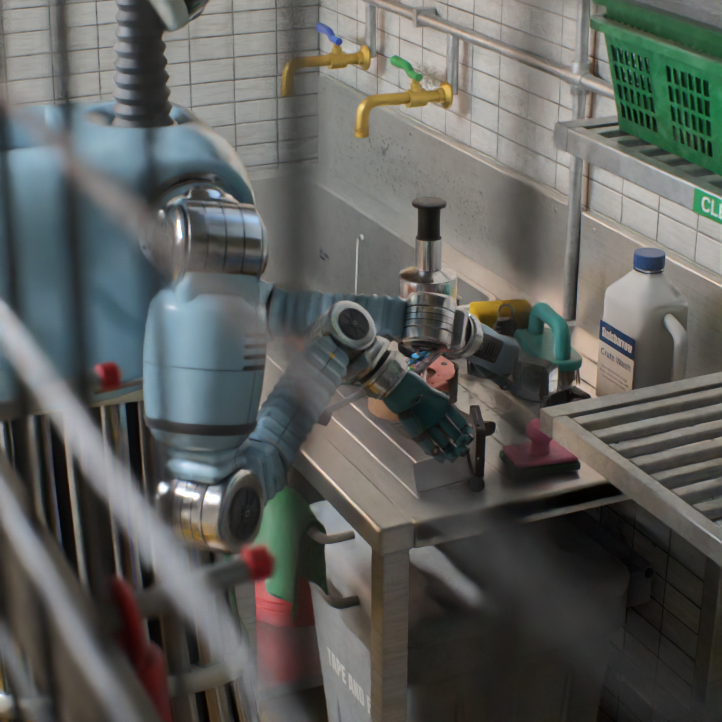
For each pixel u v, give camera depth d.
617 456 1.894
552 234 2.704
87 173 0.237
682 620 2.568
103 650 0.303
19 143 1.865
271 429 1.797
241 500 1.685
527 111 0.126
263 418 1.799
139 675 0.630
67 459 1.807
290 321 0.180
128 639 0.618
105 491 1.863
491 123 2.877
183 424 1.625
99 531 0.294
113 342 1.739
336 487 2.147
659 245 2.448
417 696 2.327
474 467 2.118
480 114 2.909
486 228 2.914
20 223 1.659
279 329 2.204
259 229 1.641
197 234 1.613
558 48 2.628
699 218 2.352
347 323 1.911
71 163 0.244
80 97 3.337
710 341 2.340
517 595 0.143
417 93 2.886
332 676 2.619
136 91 0.219
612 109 2.514
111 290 1.730
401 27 3.142
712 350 2.339
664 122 1.750
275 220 3.518
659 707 0.114
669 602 2.595
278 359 0.173
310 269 0.179
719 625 2.384
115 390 1.772
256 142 3.547
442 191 3.050
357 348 1.909
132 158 1.699
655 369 2.245
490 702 0.148
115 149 1.702
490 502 2.103
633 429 1.965
